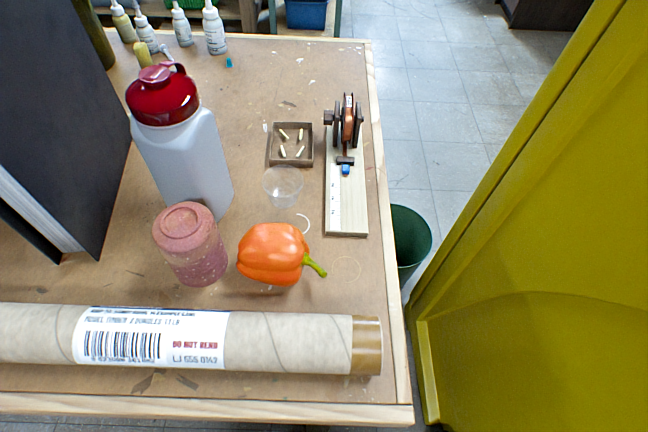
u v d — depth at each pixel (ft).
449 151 5.554
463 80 6.650
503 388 2.203
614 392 1.414
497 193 2.081
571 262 1.568
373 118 2.119
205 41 2.546
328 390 1.265
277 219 1.680
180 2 6.265
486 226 2.205
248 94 2.214
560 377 1.713
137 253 1.554
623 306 1.377
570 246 1.574
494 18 8.063
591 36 1.401
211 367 1.188
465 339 2.728
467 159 5.465
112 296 1.439
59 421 3.329
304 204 1.736
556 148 1.623
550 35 7.703
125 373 1.276
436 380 3.322
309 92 2.244
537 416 1.880
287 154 1.918
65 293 1.440
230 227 1.646
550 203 1.704
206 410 1.217
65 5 1.399
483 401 2.448
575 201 1.547
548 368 1.798
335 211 1.667
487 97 6.374
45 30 1.267
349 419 1.215
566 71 1.535
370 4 8.267
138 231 1.619
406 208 3.755
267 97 2.202
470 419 2.638
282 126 2.015
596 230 1.434
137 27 2.299
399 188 5.090
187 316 1.214
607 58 1.326
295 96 2.216
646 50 1.227
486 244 2.304
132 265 1.521
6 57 1.076
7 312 1.200
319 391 1.262
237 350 1.163
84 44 1.520
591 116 1.461
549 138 1.639
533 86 6.609
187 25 2.401
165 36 2.567
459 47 7.310
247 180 1.812
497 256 2.171
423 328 3.561
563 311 1.696
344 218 1.647
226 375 1.283
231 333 1.176
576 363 1.613
